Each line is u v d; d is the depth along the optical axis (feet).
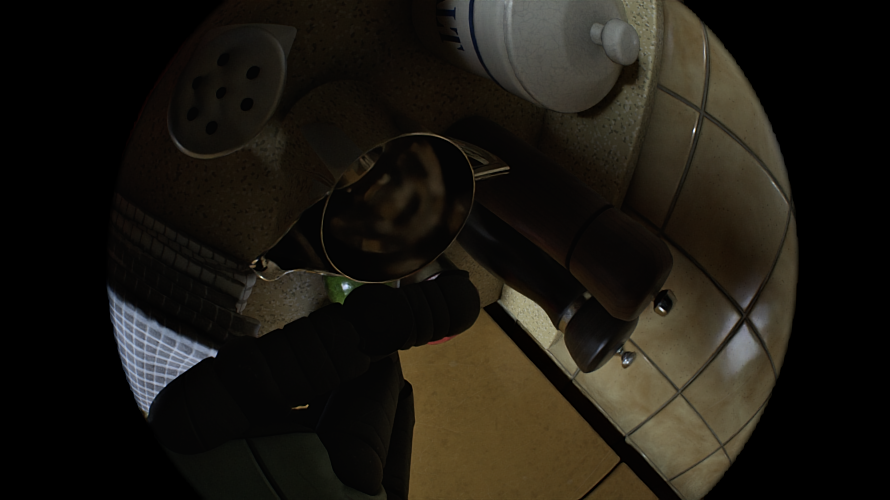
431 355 1.242
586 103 0.487
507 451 0.974
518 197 0.608
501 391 1.151
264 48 0.192
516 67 0.382
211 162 0.462
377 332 0.239
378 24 0.488
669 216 0.721
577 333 0.677
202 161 0.447
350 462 0.175
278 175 0.576
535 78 0.400
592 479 0.875
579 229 0.529
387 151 0.650
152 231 0.395
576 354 0.681
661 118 0.636
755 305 0.506
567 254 0.557
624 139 0.691
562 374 1.291
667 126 0.630
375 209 0.597
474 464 0.934
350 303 0.241
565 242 0.549
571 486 0.862
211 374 0.171
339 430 0.202
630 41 0.326
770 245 0.434
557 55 0.372
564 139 0.851
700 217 0.633
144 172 0.344
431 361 1.223
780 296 0.404
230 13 0.276
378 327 0.241
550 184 0.576
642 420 0.946
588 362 0.650
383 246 0.526
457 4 0.383
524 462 0.943
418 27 0.504
